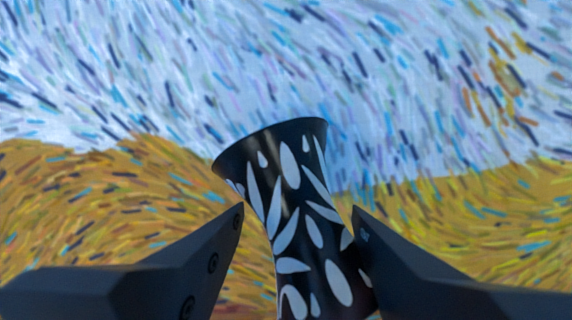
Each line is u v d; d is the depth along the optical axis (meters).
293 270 0.102
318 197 0.112
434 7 0.209
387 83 0.218
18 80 0.233
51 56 0.229
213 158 0.234
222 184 0.237
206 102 0.228
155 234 0.246
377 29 0.213
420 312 0.065
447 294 0.054
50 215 0.249
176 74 0.226
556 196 0.224
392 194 0.231
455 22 0.210
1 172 0.245
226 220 0.100
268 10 0.215
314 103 0.223
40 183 0.245
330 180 0.232
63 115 0.235
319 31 0.215
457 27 0.210
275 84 0.223
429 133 0.222
